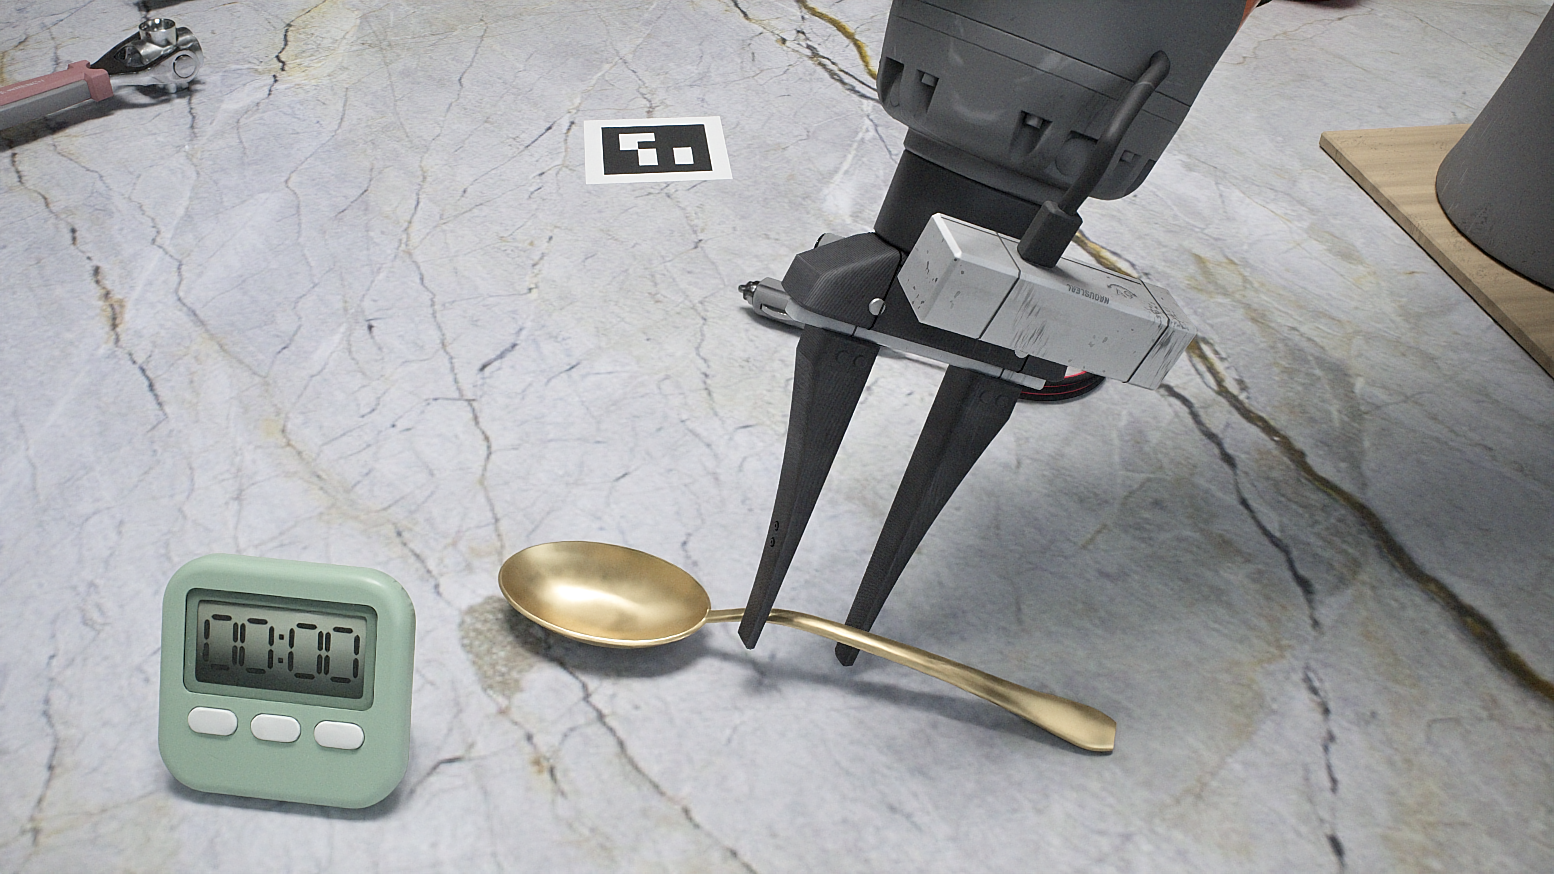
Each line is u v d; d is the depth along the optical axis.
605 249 0.809
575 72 0.997
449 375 0.710
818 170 0.889
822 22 1.077
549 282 0.780
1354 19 1.102
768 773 0.519
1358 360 0.736
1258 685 0.558
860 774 0.520
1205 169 0.900
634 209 0.846
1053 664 0.564
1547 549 0.624
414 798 0.508
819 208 0.851
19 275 0.775
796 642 0.571
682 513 0.631
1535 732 0.542
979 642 0.573
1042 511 0.637
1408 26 1.093
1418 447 0.679
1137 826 0.504
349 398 0.693
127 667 0.554
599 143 0.912
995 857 0.493
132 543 0.609
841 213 0.847
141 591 0.587
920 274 0.432
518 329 0.743
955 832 0.501
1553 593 0.602
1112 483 0.654
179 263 0.788
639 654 0.564
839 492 0.645
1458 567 0.613
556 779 0.515
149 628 0.570
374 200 0.848
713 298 0.770
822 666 0.561
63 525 0.617
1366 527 0.633
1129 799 0.513
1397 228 0.845
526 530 0.621
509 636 0.571
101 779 0.512
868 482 0.651
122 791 0.508
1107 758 0.528
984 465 0.662
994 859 0.492
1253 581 0.604
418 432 0.673
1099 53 0.436
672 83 0.986
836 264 0.482
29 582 0.590
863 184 0.876
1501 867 0.493
